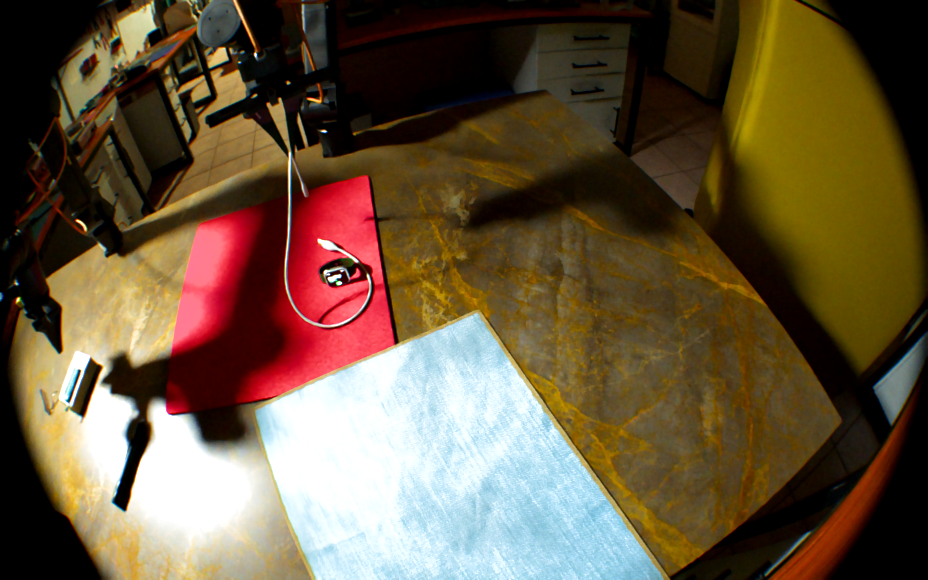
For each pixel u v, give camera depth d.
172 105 2.004
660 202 0.618
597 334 0.480
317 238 0.600
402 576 0.325
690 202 1.786
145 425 0.411
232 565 0.320
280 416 0.432
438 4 1.364
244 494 0.374
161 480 0.374
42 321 0.331
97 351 0.494
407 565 0.332
